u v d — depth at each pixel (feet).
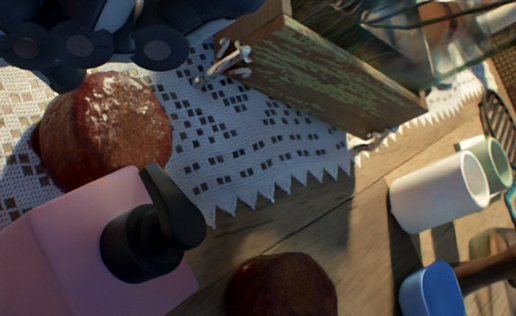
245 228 1.811
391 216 2.439
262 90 1.950
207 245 1.679
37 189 1.345
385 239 2.345
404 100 2.056
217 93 1.925
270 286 1.534
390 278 2.276
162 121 1.435
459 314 2.341
